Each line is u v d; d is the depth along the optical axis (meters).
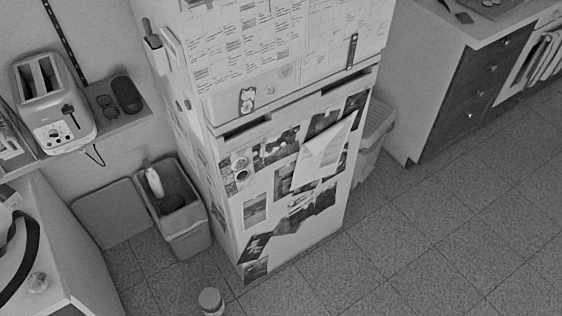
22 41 1.159
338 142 1.353
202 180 1.489
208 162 1.223
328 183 1.538
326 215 1.745
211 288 1.665
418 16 1.670
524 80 2.155
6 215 1.187
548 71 2.058
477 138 2.370
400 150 2.196
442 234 1.974
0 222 1.172
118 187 1.779
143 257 1.909
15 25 1.120
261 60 0.895
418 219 2.029
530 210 2.055
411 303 1.762
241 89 0.930
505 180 2.176
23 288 1.046
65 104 1.072
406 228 1.997
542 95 2.604
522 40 1.779
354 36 1.023
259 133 1.081
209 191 1.455
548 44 1.824
